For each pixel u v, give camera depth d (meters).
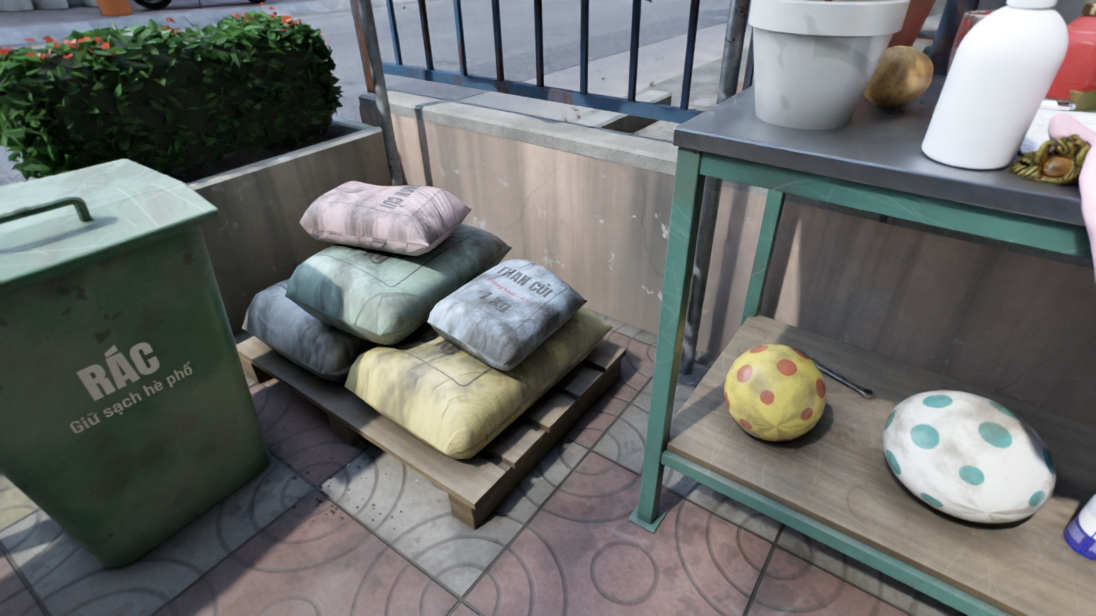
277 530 1.044
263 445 1.144
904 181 0.533
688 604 0.923
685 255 0.723
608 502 1.092
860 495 0.844
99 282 0.785
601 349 1.350
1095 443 0.927
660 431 0.908
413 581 0.960
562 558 0.994
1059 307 0.973
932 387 1.042
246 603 0.931
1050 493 0.735
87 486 0.877
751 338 1.173
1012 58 0.467
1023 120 0.495
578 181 1.452
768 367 0.863
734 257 1.295
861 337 1.207
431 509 1.081
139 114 1.286
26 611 0.927
